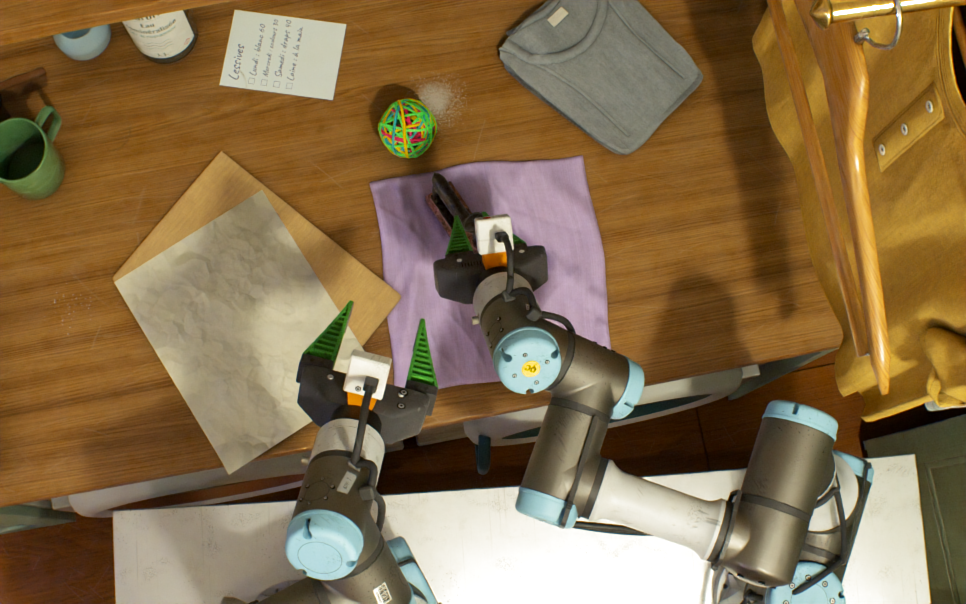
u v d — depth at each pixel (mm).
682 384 1818
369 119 1603
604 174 1604
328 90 1607
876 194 1109
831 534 1403
